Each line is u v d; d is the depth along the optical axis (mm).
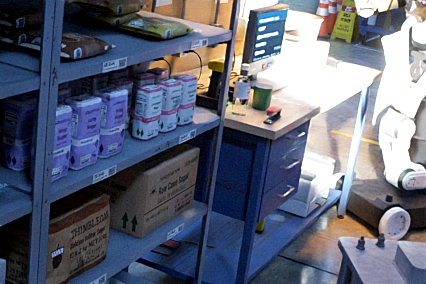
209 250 3641
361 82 4020
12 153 2187
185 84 2762
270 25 3545
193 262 3504
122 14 2650
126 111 2433
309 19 4421
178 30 2601
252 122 3062
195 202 3142
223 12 3931
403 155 4533
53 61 1945
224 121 3084
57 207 2380
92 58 2185
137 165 2750
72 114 2226
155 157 2853
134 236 2772
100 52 2216
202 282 3356
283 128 3066
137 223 2750
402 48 3676
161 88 2607
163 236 2814
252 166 3156
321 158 4378
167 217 2910
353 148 4485
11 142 2178
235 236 3826
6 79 1864
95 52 2186
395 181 4601
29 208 2025
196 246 3663
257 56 3511
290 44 3802
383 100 3731
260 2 4327
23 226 2241
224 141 3188
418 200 4614
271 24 3552
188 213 3029
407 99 3777
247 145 3144
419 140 5734
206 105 3164
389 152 4601
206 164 3254
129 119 2688
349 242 2273
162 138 2664
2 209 1959
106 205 2493
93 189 2552
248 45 3441
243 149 3157
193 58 3766
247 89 3077
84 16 2622
